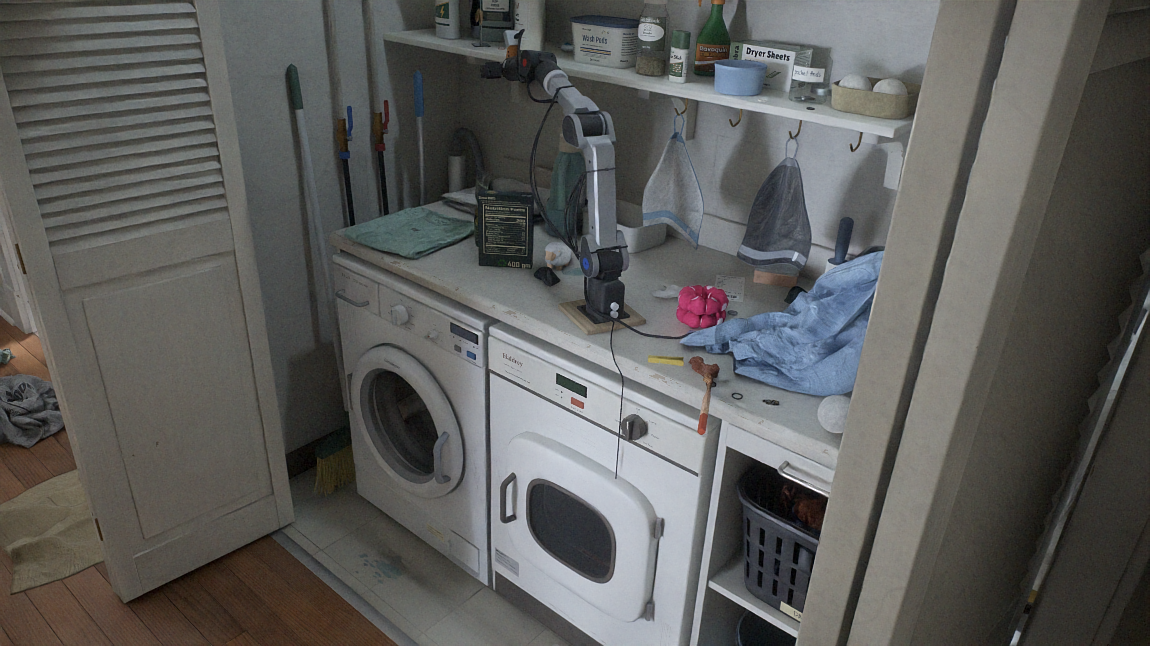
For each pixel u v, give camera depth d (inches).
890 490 21.63
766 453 59.02
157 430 81.72
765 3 76.12
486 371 77.46
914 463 20.87
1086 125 20.64
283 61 86.90
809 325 60.98
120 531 82.51
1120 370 59.62
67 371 73.50
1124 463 32.10
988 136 17.31
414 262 81.53
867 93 63.12
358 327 89.51
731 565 70.25
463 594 89.24
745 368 62.37
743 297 77.00
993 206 17.65
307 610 86.51
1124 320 32.03
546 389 71.68
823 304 60.78
